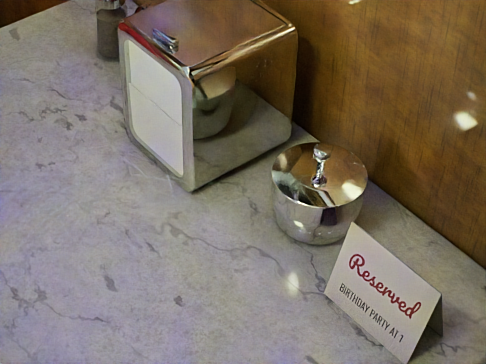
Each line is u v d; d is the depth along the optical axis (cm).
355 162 83.8
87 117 97.4
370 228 86.5
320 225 81.4
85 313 78.4
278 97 88.7
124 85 89.8
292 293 80.6
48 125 96.3
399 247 84.8
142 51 84.9
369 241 75.6
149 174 91.2
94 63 104.4
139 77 87.7
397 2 77.7
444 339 77.1
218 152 87.4
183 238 85.1
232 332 77.3
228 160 89.1
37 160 92.3
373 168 90.6
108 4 99.8
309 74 92.3
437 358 75.6
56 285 80.5
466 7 71.6
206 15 85.8
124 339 76.5
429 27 76.0
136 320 78.0
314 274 82.2
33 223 85.9
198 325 77.8
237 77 83.0
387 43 81.1
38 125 96.3
